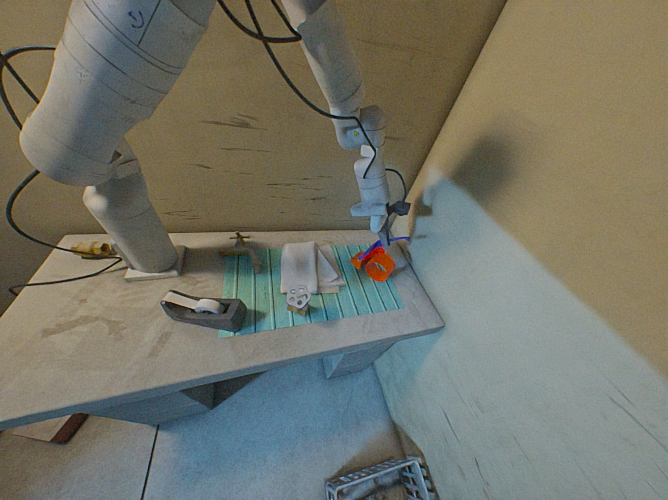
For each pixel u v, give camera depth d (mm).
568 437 385
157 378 409
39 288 468
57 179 330
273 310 547
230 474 759
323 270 654
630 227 307
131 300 491
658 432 295
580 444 370
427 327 613
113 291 496
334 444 871
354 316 586
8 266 596
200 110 447
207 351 456
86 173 328
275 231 741
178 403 662
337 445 871
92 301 473
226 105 452
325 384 1007
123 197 404
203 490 722
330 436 885
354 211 516
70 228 561
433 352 692
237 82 429
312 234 769
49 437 681
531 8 401
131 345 435
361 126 399
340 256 725
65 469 693
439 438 689
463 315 577
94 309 464
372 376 1075
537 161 404
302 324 540
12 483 656
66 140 292
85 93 258
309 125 521
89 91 254
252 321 517
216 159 525
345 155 603
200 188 569
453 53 487
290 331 522
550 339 401
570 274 369
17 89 366
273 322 527
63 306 455
